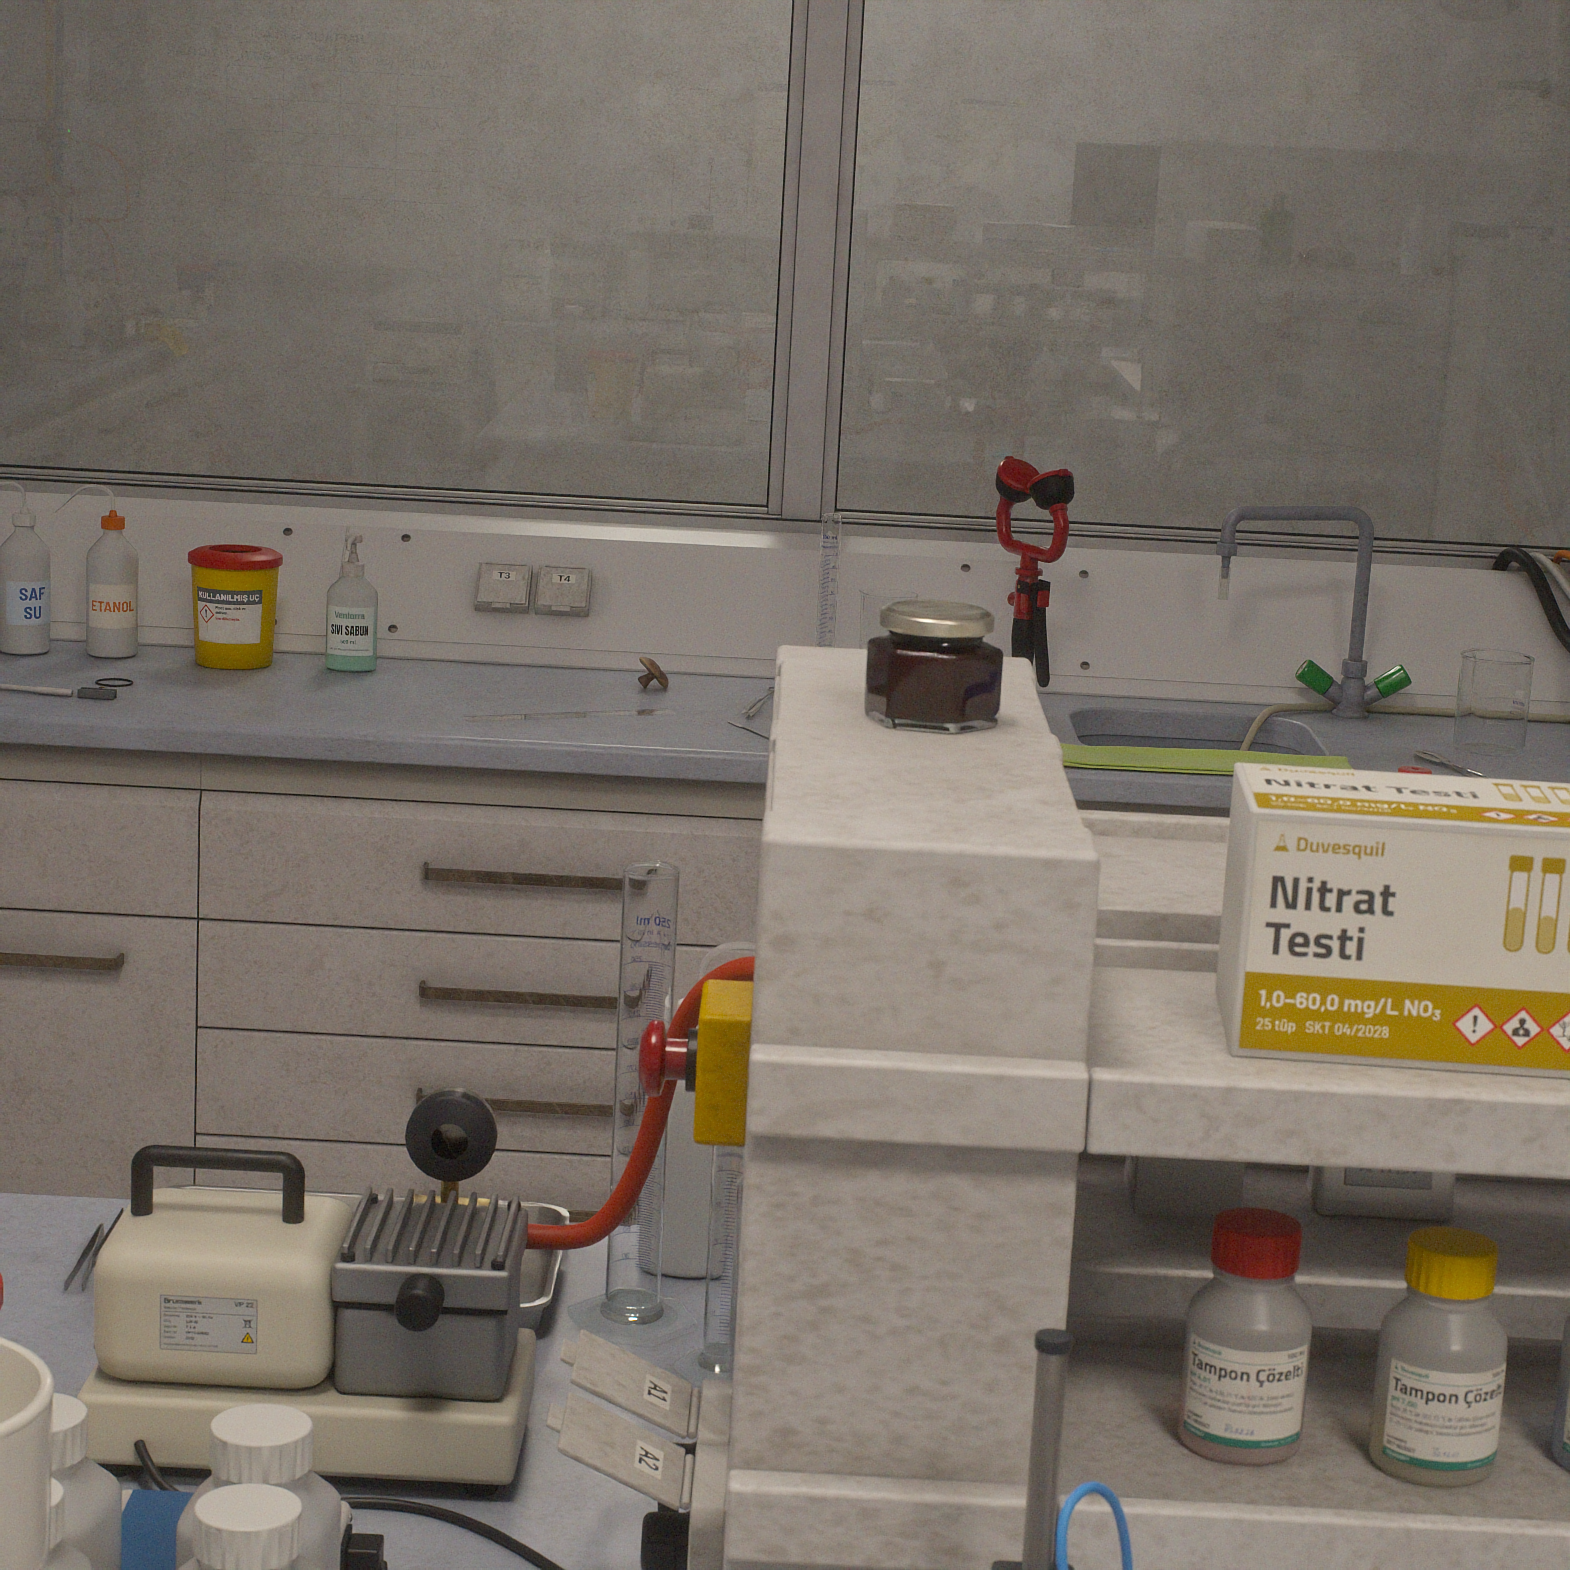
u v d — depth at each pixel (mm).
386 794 4262
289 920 4293
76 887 4287
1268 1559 1355
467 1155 2060
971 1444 1367
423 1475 1960
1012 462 4593
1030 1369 1359
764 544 4879
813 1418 1365
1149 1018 1437
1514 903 1362
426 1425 1953
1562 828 1357
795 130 4869
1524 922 1364
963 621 1529
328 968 4307
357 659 4607
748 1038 1667
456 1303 1952
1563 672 4781
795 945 1321
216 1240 1964
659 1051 1688
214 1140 4361
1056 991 1324
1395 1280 1665
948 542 4922
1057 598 4833
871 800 1387
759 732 4341
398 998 4314
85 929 4299
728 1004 1686
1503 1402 1514
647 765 4205
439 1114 2055
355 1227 1982
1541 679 4772
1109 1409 1481
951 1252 1349
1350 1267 1680
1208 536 4993
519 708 4417
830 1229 1347
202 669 4576
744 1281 1353
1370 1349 1559
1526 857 1358
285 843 4270
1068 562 4876
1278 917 1370
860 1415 1365
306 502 4986
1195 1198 1742
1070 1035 1328
